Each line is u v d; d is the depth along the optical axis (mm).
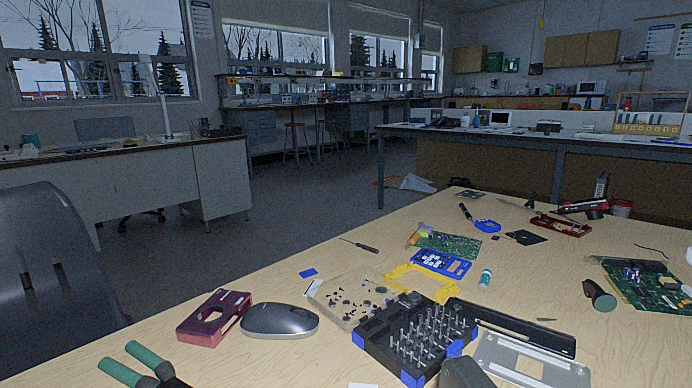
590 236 689
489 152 2727
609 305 448
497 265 586
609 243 655
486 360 379
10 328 887
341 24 5648
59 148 2014
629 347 392
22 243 960
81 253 1035
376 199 3274
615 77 6493
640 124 1886
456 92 8508
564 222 756
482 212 841
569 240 673
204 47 4150
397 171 4405
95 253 1060
